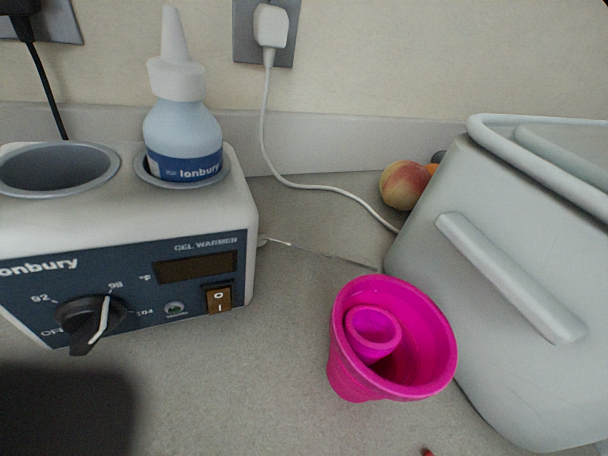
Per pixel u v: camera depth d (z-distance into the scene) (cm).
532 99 57.0
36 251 13.8
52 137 29.8
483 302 20.7
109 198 16.1
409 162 41.0
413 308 20.6
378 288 21.0
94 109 29.5
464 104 51.1
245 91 35.5
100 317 16.7
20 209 14.3
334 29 34.1
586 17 46.7
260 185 42.0
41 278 15.0
